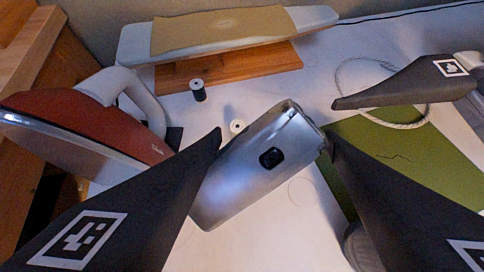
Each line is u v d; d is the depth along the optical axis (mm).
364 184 86
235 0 513
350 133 391
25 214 276
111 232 63
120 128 215
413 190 77
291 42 569
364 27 618
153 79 477
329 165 352
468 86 151
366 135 389
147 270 64
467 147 375
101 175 250
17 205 268
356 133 391
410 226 63
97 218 68
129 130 228
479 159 361
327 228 294
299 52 542
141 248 62
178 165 100
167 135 377
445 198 73
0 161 259
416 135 389
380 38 584
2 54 308
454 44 569
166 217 75
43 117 149
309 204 314
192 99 440
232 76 460
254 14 439
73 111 171
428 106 425
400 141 381
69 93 179
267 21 422
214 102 436
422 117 415
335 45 562
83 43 498
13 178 270
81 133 172
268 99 442
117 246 59
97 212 71
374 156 363
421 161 357
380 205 74
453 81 152
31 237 451
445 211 67
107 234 62
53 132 151
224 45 384
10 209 259
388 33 599
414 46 562
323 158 360
